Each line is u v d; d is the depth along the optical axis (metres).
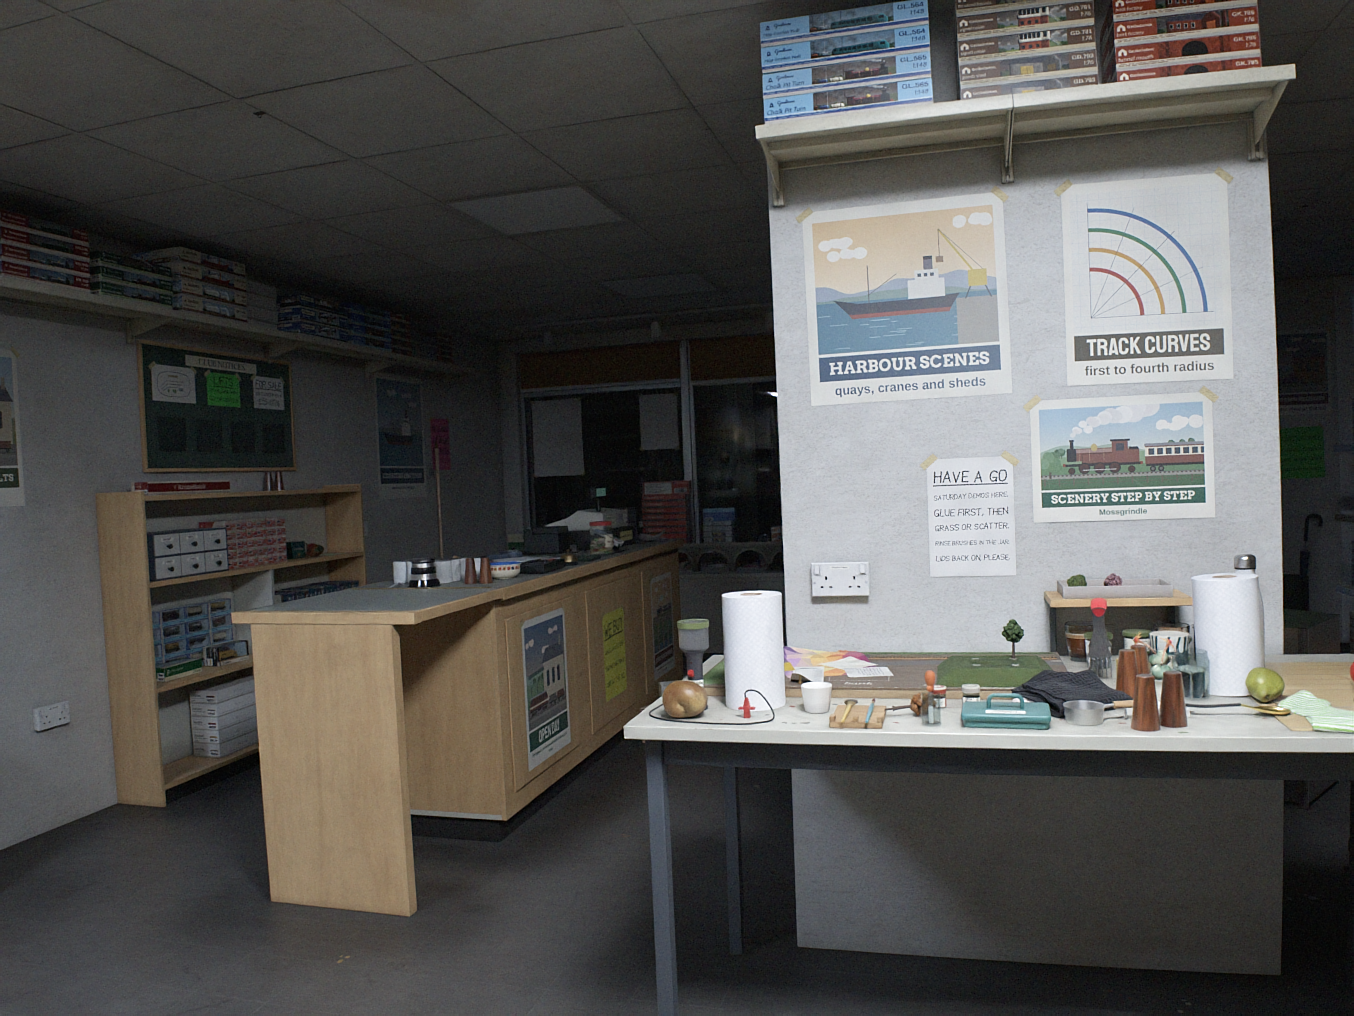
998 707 1.816
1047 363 2.390
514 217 4.193
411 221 4.168
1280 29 2.540
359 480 5.901
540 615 3.794
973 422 2.443
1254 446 2.273
